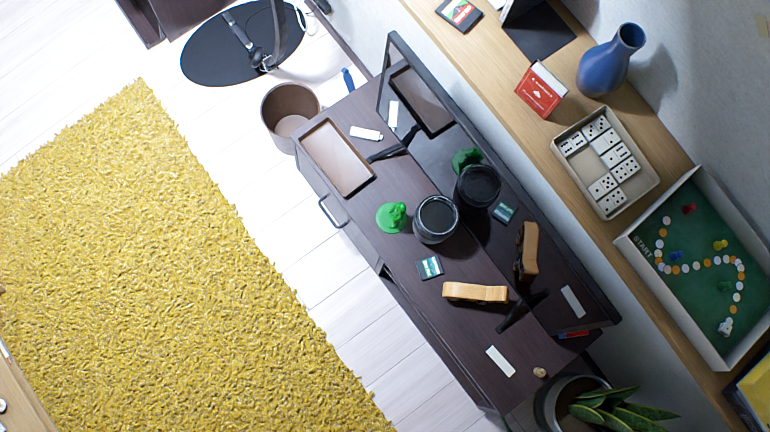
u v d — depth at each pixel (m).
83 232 2.063
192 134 2.179
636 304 1.561
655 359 1.650
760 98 0.824
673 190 0.974
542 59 1.054
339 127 1.782
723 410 0.963
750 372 0.918
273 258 2.118
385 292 2.124
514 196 1.293
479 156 1.320
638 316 1.590
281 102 2.104
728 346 0.973
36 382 1.951
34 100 2.159
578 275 1.261
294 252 2.127
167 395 1.981
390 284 2.012
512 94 1.039
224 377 2.024
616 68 0.945
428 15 1.055
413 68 1.325
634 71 1.036
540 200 1.686
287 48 2.259
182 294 2.065
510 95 1.038
